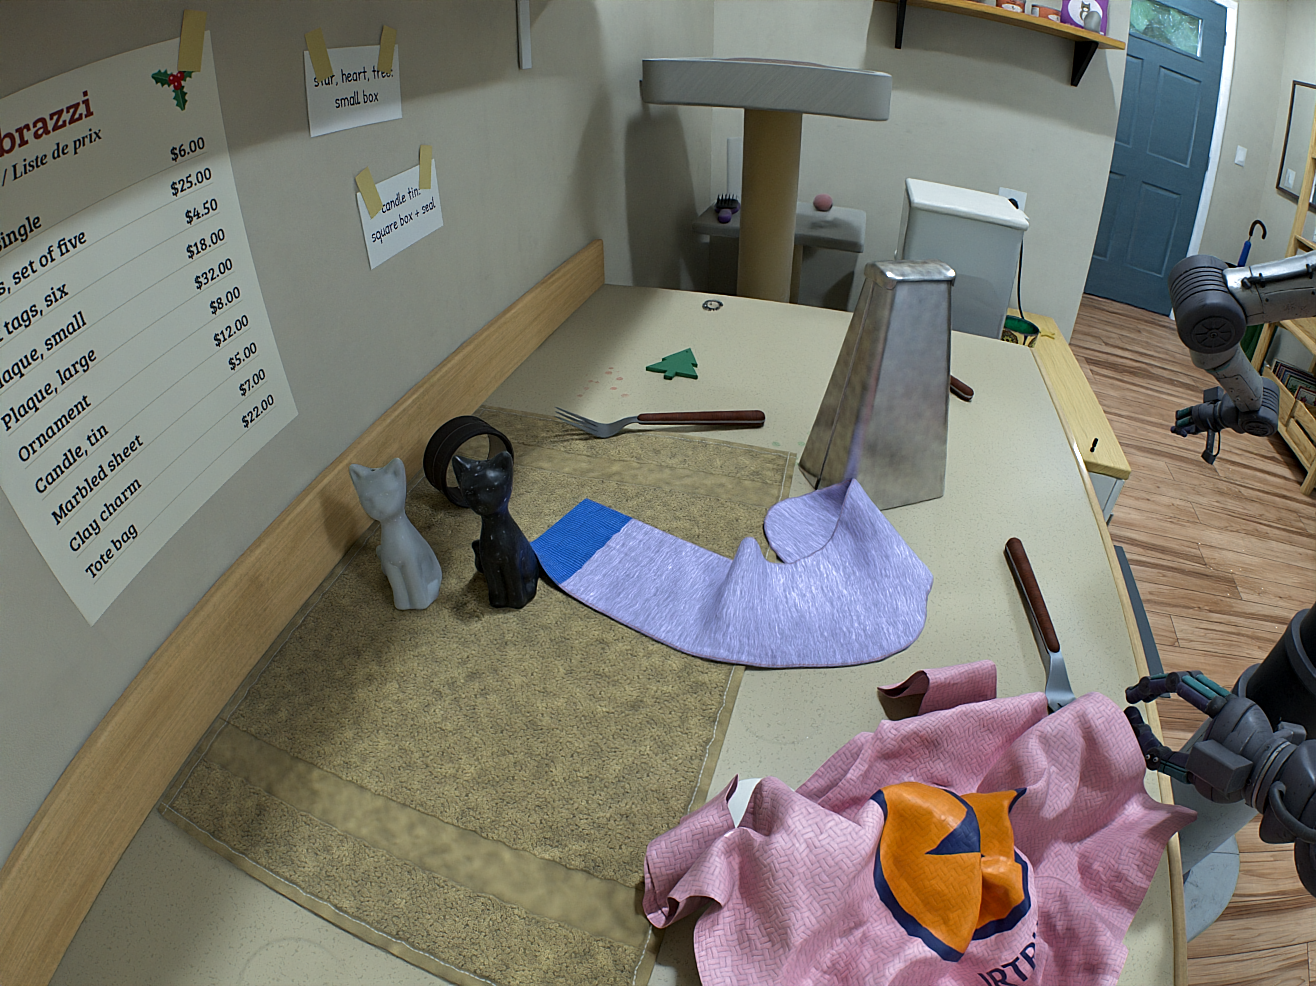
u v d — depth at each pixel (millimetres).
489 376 685
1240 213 2621
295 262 399
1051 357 1268
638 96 953
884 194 1437
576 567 487
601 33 765
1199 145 2510
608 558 494
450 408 622
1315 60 1618
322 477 468
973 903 240
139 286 279
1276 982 635
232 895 281
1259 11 1810
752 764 368
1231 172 2507
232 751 352
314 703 388
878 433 504
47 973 199
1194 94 2345
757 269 1077
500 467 404
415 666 416
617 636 440
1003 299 928
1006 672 411
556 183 761
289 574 438
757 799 297
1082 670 407
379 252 484
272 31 303
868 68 1256
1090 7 939
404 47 430
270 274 379
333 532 483
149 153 255
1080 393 1146
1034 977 234
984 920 255
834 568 488
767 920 246
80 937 231
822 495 542
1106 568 486
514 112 623
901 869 260
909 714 391
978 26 1109
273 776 343
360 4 365
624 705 397
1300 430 1892
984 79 1185
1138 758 283
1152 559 1577
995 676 355
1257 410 597
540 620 450
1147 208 2872
